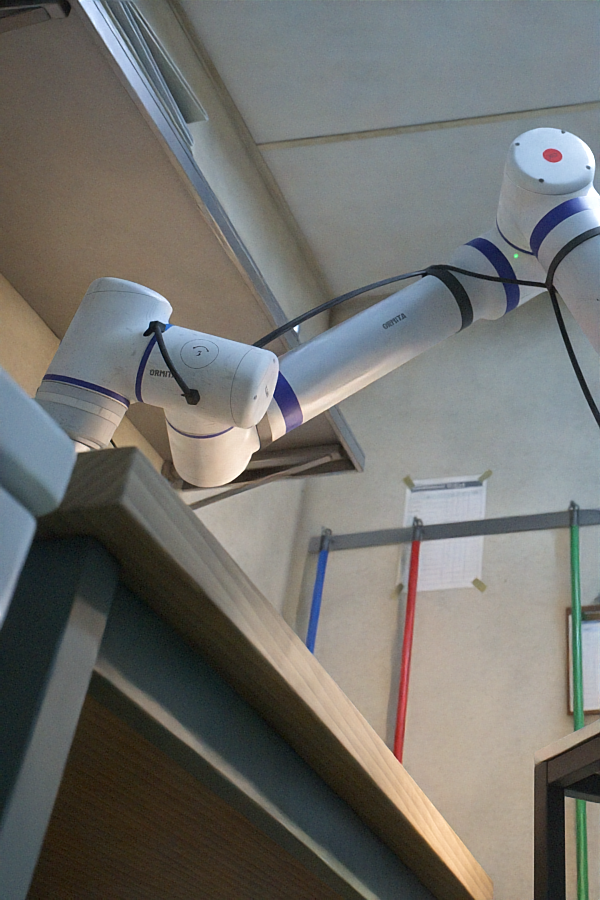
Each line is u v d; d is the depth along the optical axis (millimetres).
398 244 3209
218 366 1399
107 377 1394
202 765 1033
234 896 1645
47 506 758
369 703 2631
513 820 2430
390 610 2761
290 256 3104
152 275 1852
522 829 2417
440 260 3265
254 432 1537
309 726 1176
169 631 983
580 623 2601
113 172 1675
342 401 3176
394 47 2676
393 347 1652
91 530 855
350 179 3007
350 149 2924
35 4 1430
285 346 1959
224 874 1562
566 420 3019
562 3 2588
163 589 932
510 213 1715
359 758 1273
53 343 1962
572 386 3085
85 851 1453
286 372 1574
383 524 2910
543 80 2758
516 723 2549
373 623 2748
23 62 1522
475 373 3164
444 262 3272
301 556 2892
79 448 1383
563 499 2872
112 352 1398
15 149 1639
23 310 1891
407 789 1435
